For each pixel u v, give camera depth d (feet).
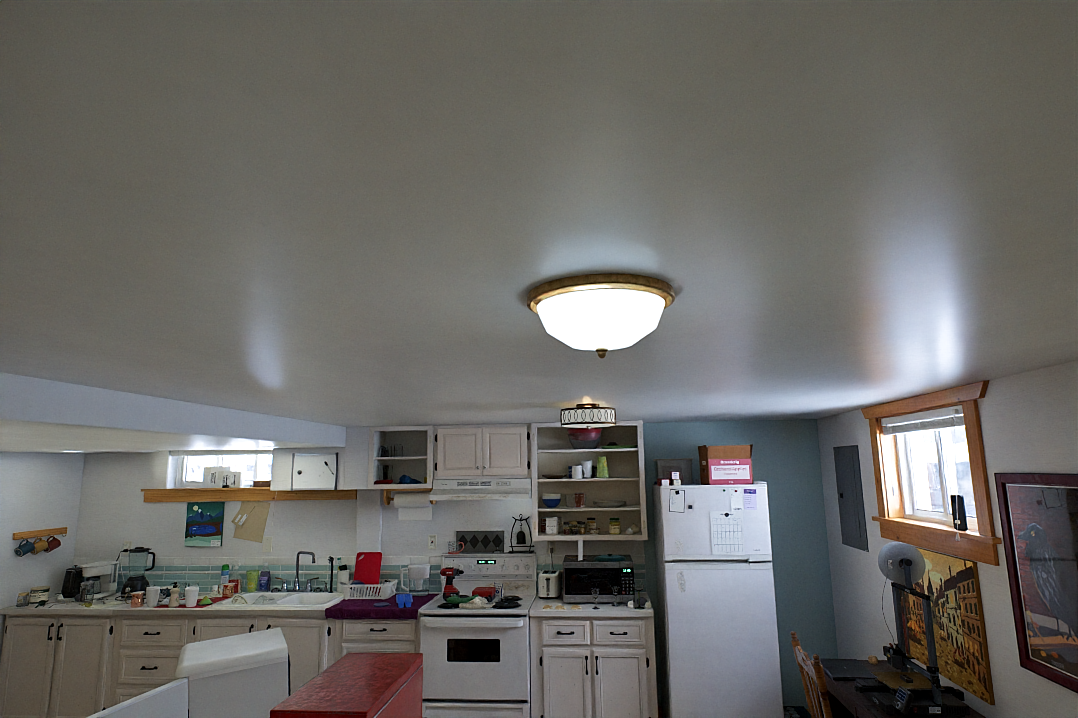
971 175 2.565
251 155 2.304
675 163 2.420
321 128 2.131
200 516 17.356
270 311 4.531
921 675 10.088
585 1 1.572
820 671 10.277
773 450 16.296
